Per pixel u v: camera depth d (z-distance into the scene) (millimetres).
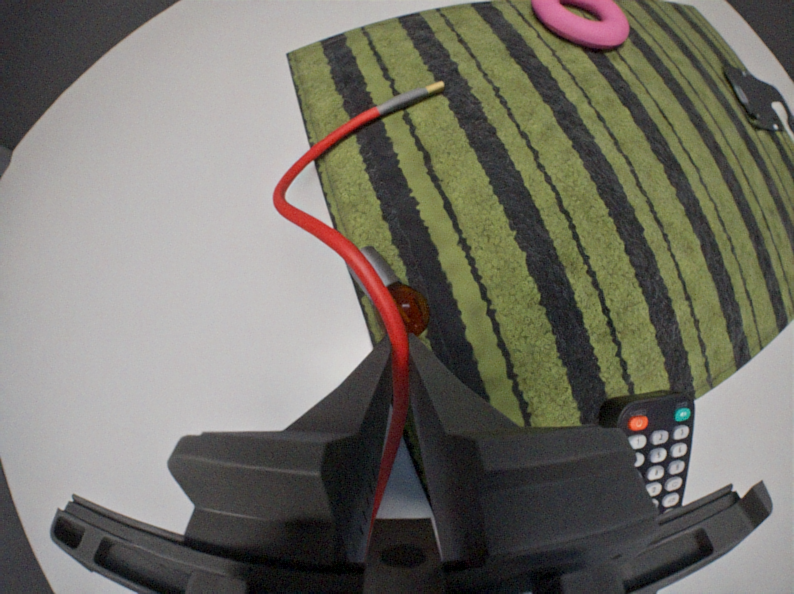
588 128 169
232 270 178
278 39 206
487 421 73
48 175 220
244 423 165
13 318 199
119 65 233
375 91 183
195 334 175
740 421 137
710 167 159
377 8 203
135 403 172
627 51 177
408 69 184
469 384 154
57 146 226
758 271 145
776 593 94
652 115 167
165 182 194
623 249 157
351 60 190
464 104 177
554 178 166
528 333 155
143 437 168
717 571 118
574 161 166
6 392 189
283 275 175
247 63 205
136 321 180
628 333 150
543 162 167
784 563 101
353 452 67
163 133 202
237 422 165
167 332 177
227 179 188
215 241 182
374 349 111
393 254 167
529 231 163
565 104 172
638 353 148
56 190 213
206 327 175
